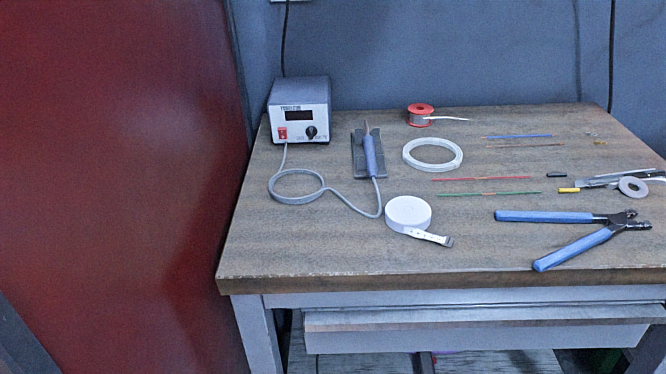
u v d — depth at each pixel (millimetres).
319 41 892
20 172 288
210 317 675
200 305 631
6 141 277
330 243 619
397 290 614
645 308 623
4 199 274
